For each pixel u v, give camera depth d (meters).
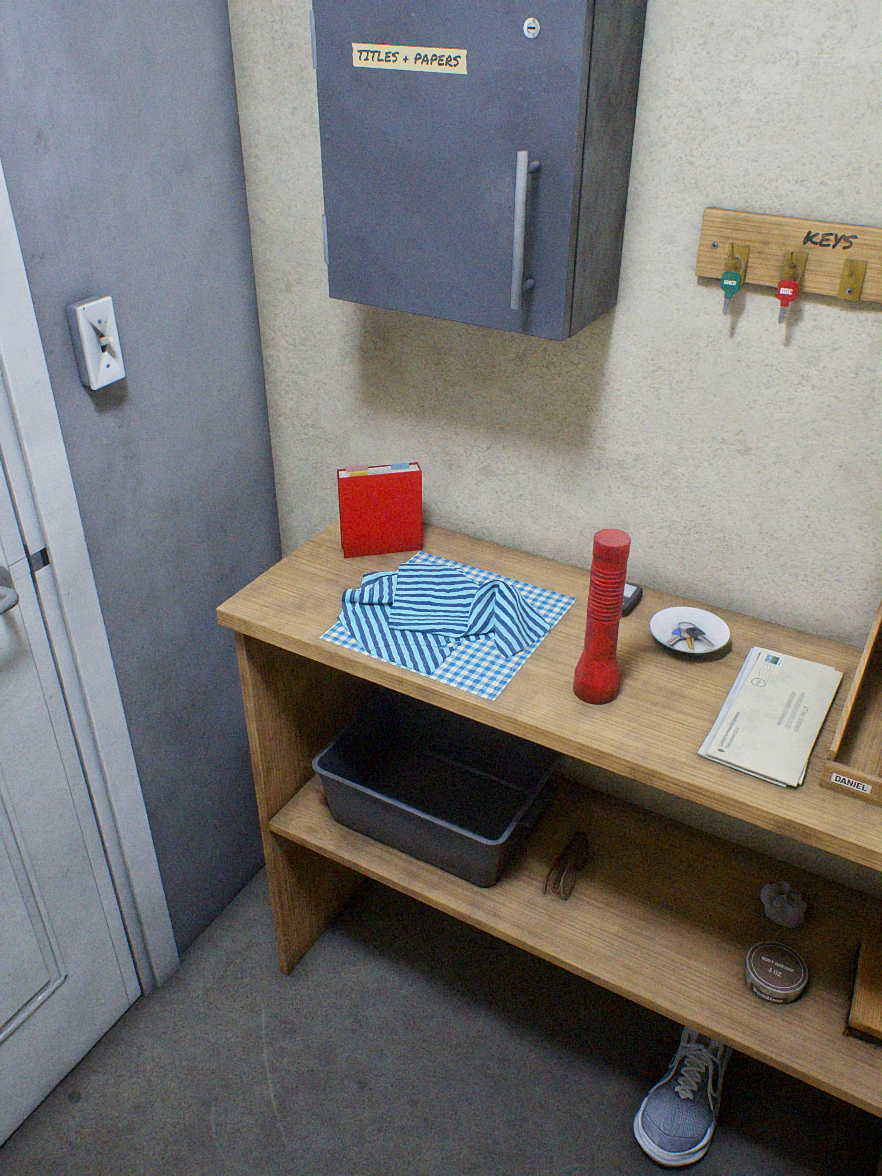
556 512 1.517
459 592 1.450
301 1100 1.718
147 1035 1.818
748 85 1.111
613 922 1.521
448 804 1.720
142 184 1.344
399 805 1.545
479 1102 1.716
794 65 1.080
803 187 1.133
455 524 1.628
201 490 1.624
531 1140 1.662
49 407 1.292
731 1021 1.383
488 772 1.777
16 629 1.367
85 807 1.593
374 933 2.005
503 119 1.092
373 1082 1.745
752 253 1.181
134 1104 1.711
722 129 1.146
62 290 1.278
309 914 1.927
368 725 1.748
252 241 1.559
